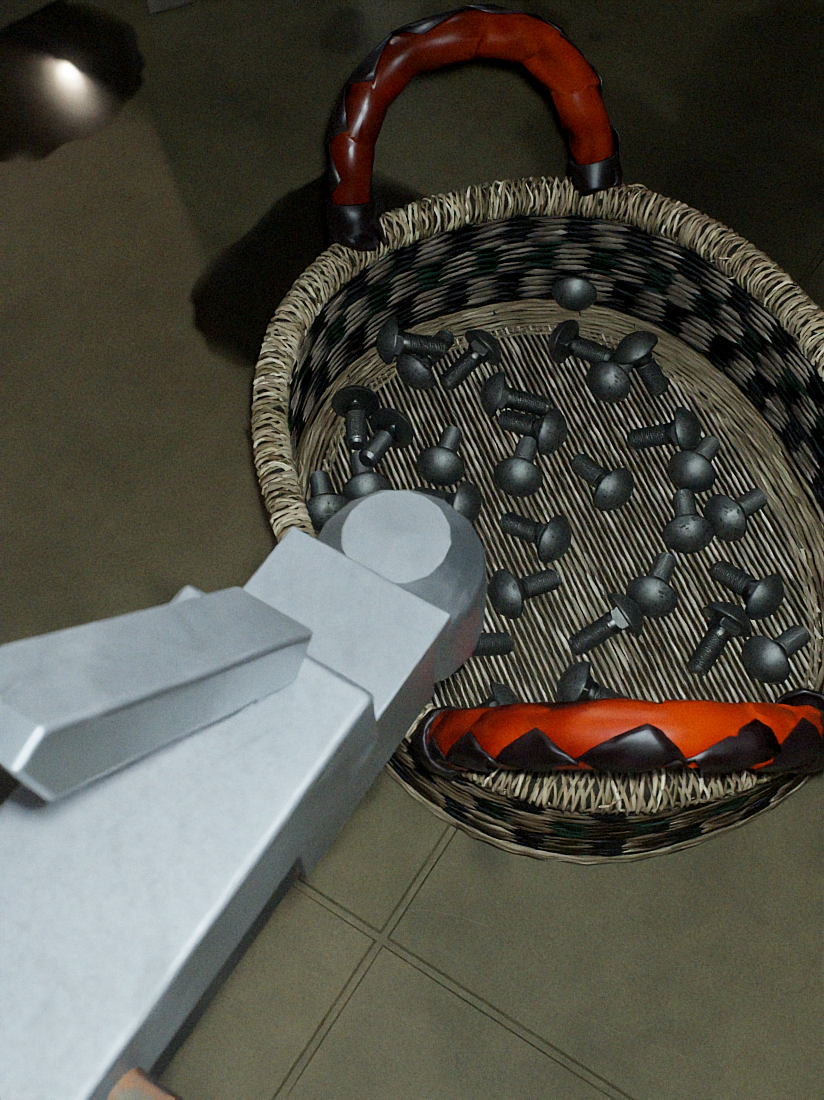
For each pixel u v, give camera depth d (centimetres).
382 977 66.7
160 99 102.8
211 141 100.1
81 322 90.7
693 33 105.7
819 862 69.4
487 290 87.0
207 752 34.1
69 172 98.6
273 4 108.8
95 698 25.5
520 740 50.3
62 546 81.0
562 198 79.4
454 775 59.2
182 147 99.8
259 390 72.1
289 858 35.1
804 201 95.3
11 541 81.2
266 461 69.3
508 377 86.3
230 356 88.6
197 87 103.5
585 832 64.7
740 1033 64.9
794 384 77.7
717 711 49.1
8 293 92.2
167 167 98.7
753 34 105.4
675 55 104.3
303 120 101.2
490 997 66.1
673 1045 64.7
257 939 67.9
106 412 86.4
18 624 78.1
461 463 79.9
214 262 93.2
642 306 86.3
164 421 85.9
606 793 58.9
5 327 90.6
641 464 82.2
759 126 99.7
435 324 88.2
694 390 85.3
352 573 40.2
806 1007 65.5
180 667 28.5
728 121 100.0
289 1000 66.2
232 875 32.3
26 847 32.8
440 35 71.9
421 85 103.0
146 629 29.7
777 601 74.4
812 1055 64.3
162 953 31.4
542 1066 64.3
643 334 82.6
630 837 66.1
